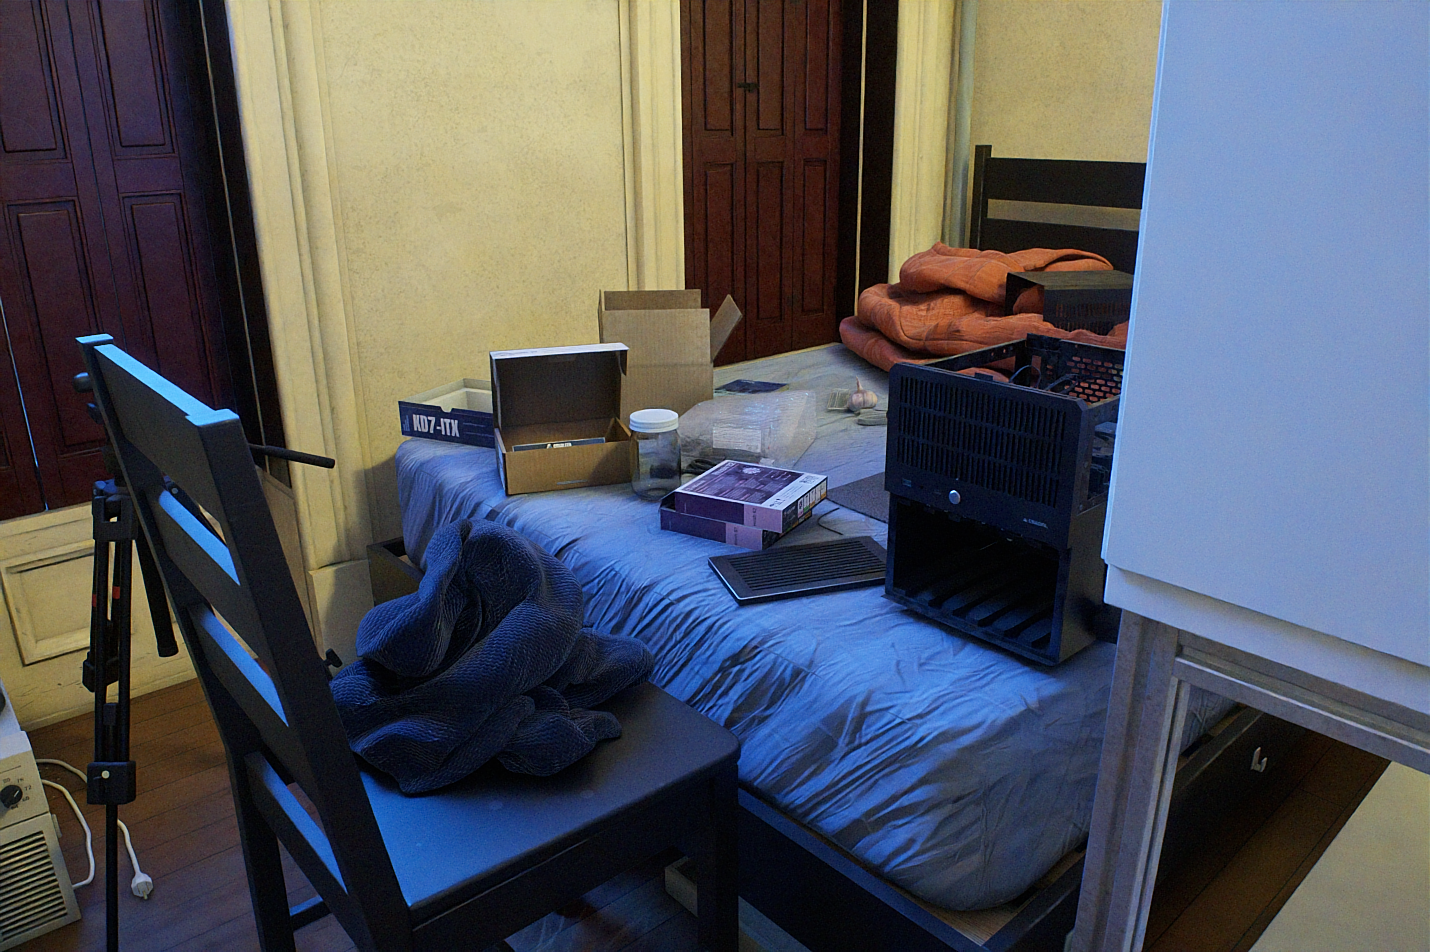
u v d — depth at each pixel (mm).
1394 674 589
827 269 3178
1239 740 1343
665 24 2313
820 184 3071
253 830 1153
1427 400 540
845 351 2576
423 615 1055
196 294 1986
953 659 1101
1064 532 1002
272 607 716
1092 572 1056
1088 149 2827
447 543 1121
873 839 1100
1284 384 595
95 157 1808
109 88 1803
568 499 1580
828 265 3177
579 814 997
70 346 1857
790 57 2866
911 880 1071
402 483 1854
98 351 910
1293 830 1642
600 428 1755
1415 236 527
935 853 1040
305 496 2010
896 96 2905
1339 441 579
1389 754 610
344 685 1084
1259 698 666
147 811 1711
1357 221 546
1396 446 557
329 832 806
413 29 1945
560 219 2270
